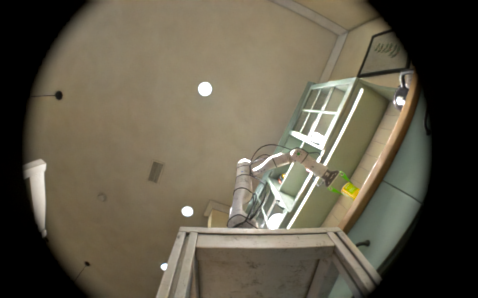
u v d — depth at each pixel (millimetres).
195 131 2206
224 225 2146
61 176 2349
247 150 2275
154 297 2989
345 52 1794
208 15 1872
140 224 2548
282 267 380
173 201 2450
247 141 2245
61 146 2234
